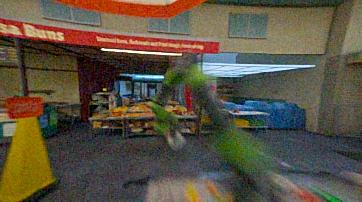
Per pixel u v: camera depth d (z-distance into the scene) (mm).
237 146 189
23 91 3006
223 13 3895
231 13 3882
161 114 440
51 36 1804
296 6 4098
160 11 1064
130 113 3907
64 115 4989
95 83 6161
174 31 3729
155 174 2037
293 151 3034
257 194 160
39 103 1708
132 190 1724
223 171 195
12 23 1757
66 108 5262
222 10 3884
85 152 2769
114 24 3581
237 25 3927
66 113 5090
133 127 3516
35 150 1642
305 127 4845
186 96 4752
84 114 5414
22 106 1584
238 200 178
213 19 3875
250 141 198
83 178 1978
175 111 4002
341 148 3402
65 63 5128
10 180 1562
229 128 211
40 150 1680
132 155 2622
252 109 4584
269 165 194
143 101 7760
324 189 581
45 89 5133
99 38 1864
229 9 3905
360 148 3500
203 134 3983
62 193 1731
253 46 4088
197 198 444
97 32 1856
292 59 5339
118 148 2938
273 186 167
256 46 4099
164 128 448
